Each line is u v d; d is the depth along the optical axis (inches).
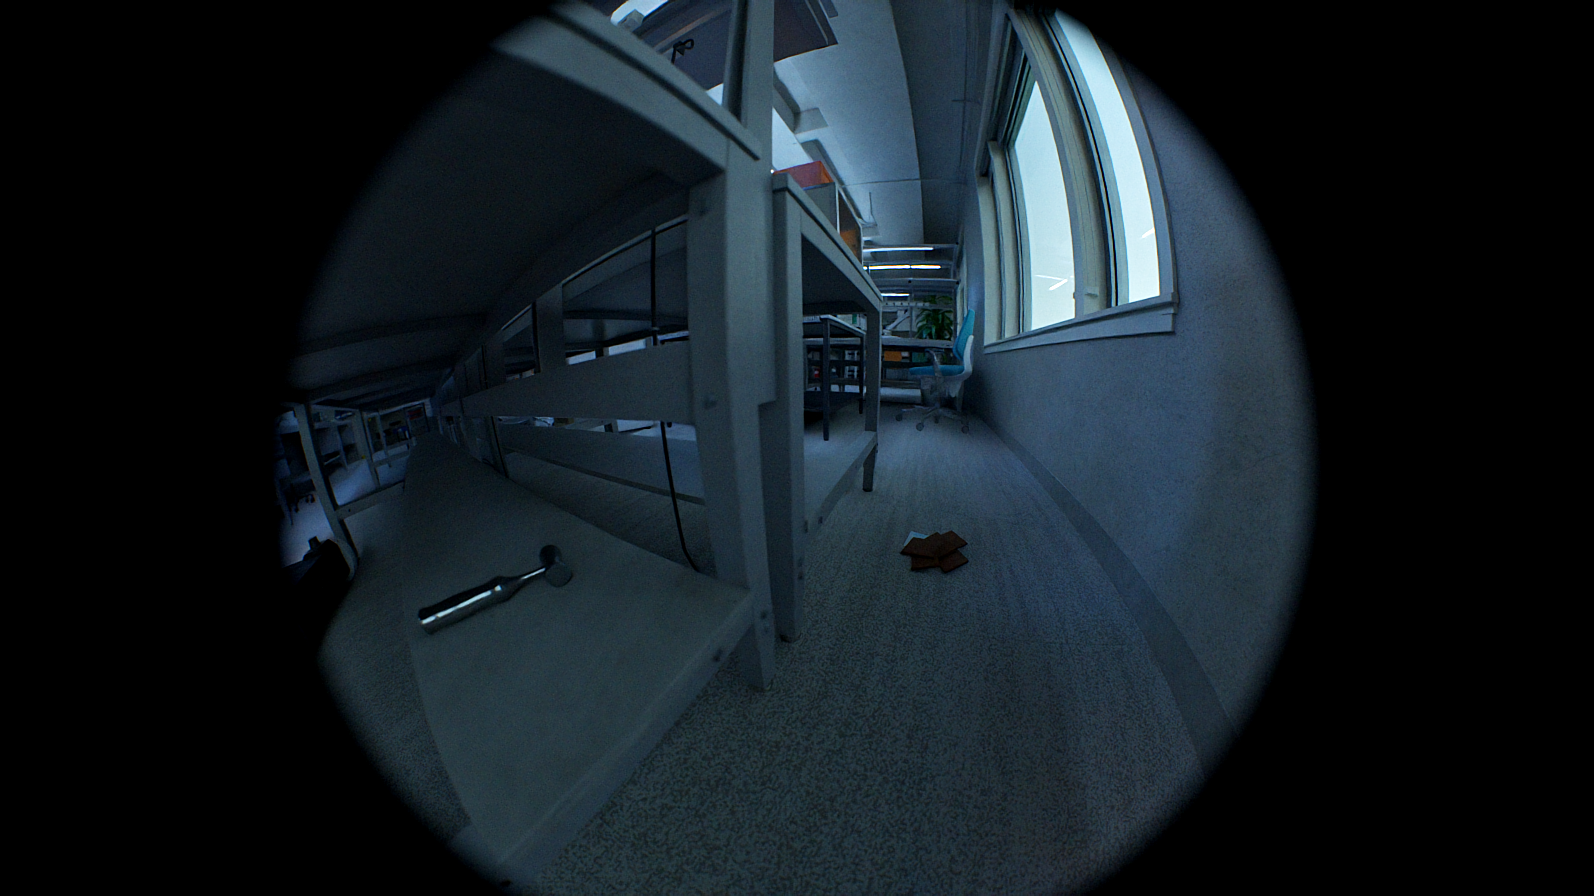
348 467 74.09
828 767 12.68
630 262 17.20
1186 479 13.79
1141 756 6.35
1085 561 27.36
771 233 12.75
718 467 12.31
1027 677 16.16
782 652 21.71
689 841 7.78
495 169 4.85
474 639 8.00
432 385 59.90
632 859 6.00
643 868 5.68
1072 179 25.83
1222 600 7.41
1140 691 10.63
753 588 14.37
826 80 60.32
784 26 11.55
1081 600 21.90
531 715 6.00
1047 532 34.80
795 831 8.88
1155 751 5.97
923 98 71.81
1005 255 76.27
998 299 102.71
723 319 10.12
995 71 30.06
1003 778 9.72
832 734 14.88
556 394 17.51
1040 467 51.68
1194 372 12.34
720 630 11.50
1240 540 6.99
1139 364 20.71
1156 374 17.91
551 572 12.28
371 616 11.95
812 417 117.57
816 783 11.71
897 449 74.98
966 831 7.38
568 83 2.37
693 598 13.14
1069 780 7.77
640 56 2.99
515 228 9.46
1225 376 8.75
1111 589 21.87
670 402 13.02
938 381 90.25
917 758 12.52
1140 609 16.69
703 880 5.75
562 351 22.58
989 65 29.40
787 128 91.32
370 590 14.83
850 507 45.94
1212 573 9.11
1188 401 13.51
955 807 8.94
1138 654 13.62
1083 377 34.77
